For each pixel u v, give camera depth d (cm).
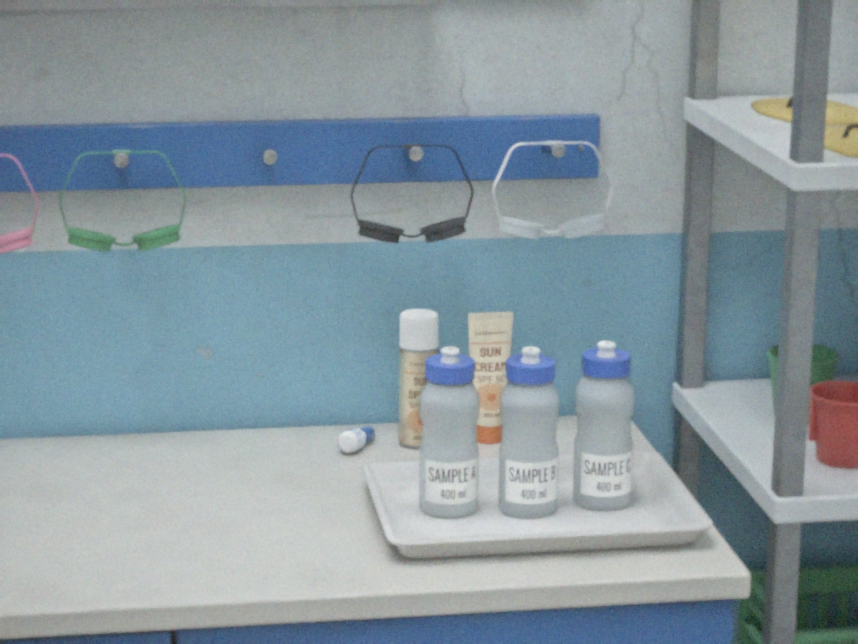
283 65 251.8
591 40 256.7
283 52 251.4
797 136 217.8
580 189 261.8
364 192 257.7
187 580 215.2
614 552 223.4
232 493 240.2
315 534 227.9
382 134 253.6
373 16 251.9
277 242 257.8
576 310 266.2
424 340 251.8
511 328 255.5
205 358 260.5
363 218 258.6
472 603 214.2
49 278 254.7
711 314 269.1
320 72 252.8
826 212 267.6
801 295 222.4
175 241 247.4
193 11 248.4
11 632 207.5
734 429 251.4
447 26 253.6
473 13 253.6
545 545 221.9
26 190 248.9
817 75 215.9
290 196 256.4
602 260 264.8
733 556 222.5
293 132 251.8
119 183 250.4
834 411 235.4
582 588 215.6
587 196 262.2
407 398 254.1
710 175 259.8
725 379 271.9
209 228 256.0
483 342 255.1
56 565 218.8
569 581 215.6
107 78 249.1
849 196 267.5
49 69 247.8
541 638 217.8
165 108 251.1
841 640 245.0
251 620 211.0
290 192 256.3
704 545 225.5
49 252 253.8
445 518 232.0
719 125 244.7
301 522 231.4
